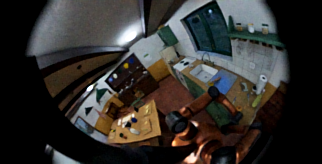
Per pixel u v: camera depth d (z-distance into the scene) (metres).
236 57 0.432
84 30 0.261
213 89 0.341
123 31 0.984
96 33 0.462
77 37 0.237
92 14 0.194
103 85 3.204
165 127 1.548
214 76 0.843
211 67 1.018
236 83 0.475
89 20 0.222
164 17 1.398
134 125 1.247
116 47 1.456
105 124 2.466
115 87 3.168
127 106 3.537
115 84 3.290
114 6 0.296
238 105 0.319
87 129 3.166
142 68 3.196
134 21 0.883
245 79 0.360
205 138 0.225
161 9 0.886
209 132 0.239
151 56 3.054
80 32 0.232
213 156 0.065
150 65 3.232
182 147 0.097
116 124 1.599
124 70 2.894
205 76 1.199
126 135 1.088
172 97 2.303
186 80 1.591
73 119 0.934
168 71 3.520
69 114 0.724
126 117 1.634
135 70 2.991
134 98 3.368
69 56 0.221
